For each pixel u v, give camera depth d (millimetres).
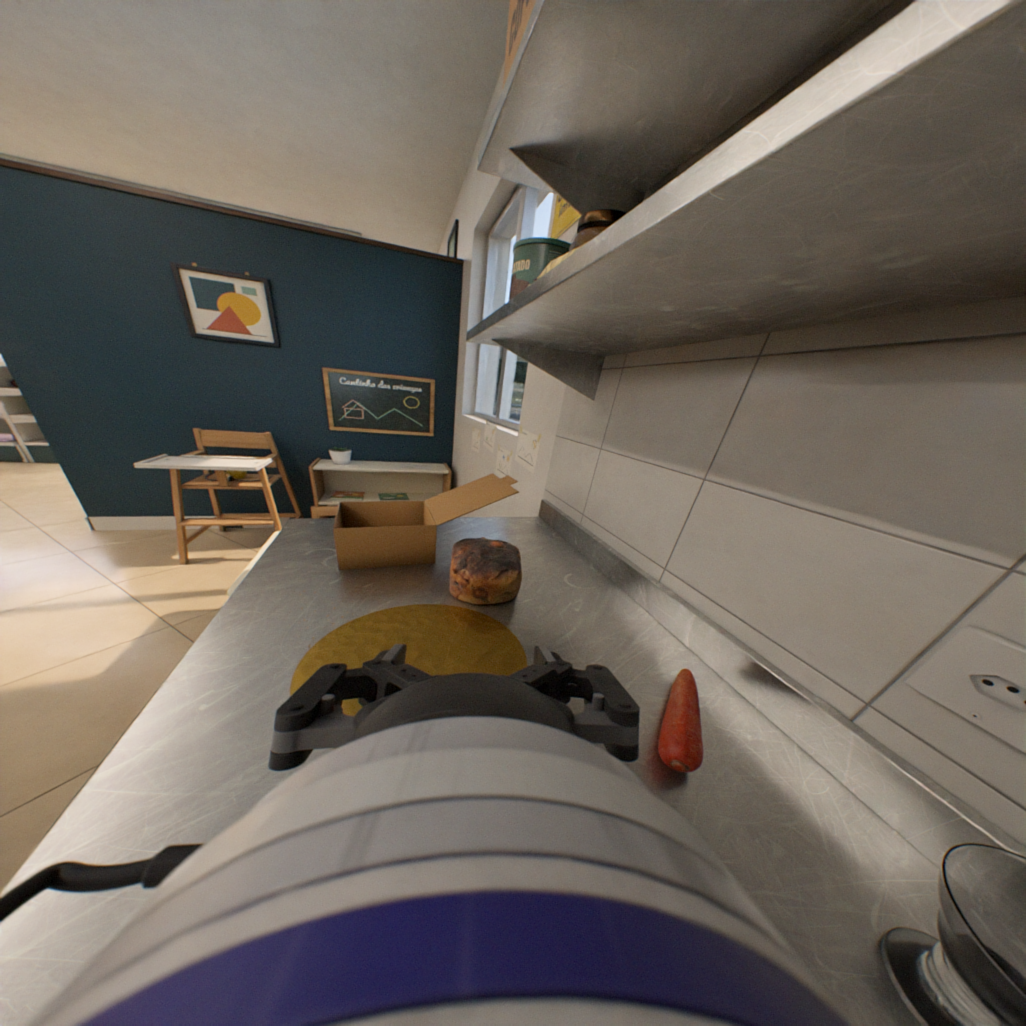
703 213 185
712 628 488
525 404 1199
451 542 824
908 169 141
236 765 312
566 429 921
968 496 279
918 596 307
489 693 106
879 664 334
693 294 309
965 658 271
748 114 437
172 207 1687
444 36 1230
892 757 317
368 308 2096
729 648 464
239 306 1929
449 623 528
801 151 137
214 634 464
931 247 196
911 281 241
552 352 698
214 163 2125
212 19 1252
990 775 272
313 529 820
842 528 358
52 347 1819
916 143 128
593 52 373
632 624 577
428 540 682
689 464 541
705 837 294
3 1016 184
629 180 575
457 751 58
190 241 1760
